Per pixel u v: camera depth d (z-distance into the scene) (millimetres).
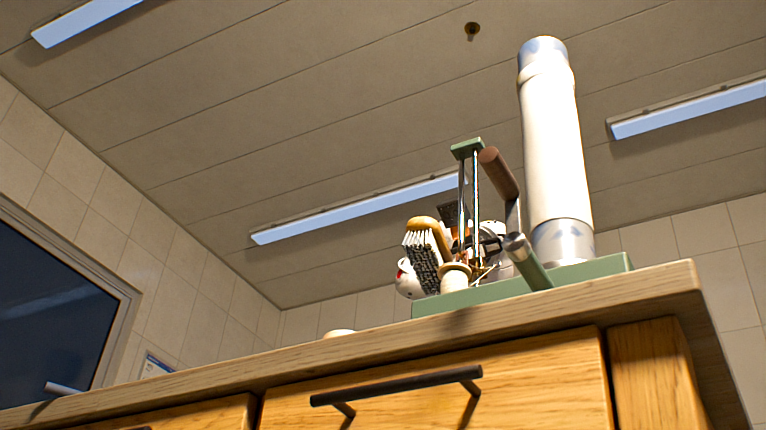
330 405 697
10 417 914
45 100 3099
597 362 592
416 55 2798
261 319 4155
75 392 902
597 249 3532
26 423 891
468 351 658
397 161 3273
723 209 3331
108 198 3344
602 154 3164
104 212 3300
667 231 3404
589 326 614
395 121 3079
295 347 748
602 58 2759
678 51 2714
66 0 2690
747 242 3179
